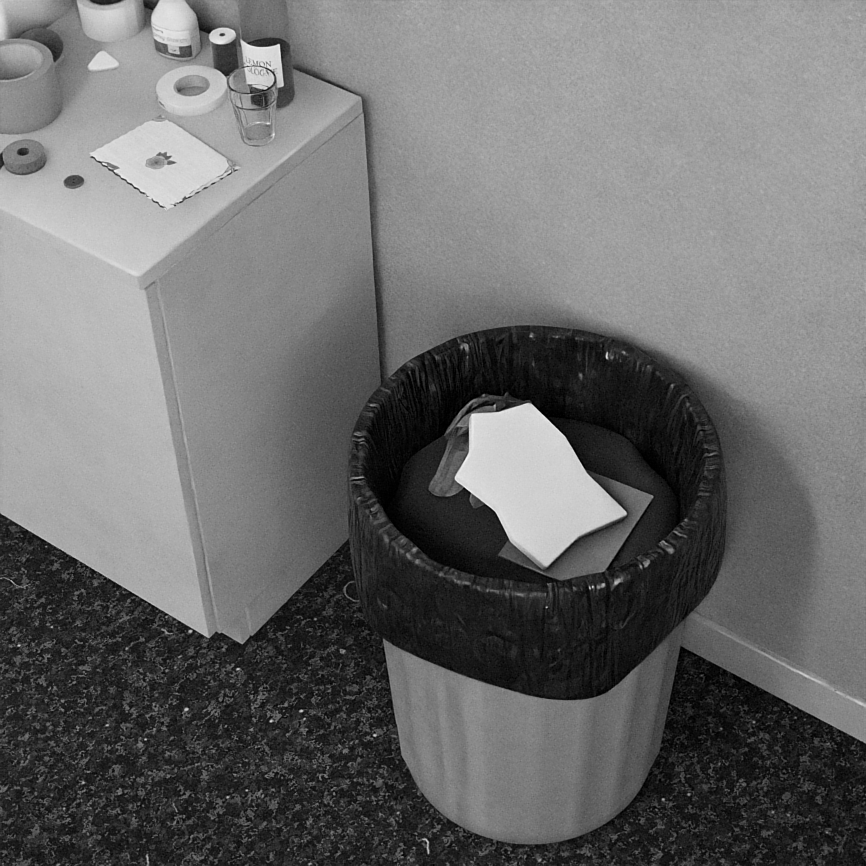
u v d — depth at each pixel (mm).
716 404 2300
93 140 2268
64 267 2193
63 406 2415
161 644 2673
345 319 2518
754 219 2072
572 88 2119
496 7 2114
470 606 2008
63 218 2163
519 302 2411
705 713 2564
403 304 2567
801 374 2177
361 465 2112
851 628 2407
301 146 2252
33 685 2628
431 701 2241
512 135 2227
